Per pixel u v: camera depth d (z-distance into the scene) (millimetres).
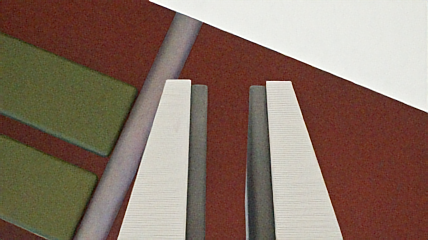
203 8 448
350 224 1001
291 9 423
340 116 1043
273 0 423
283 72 1055
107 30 1054
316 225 113
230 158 1015
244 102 1038
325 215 115
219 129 1025
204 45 1058
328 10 414
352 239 996
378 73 438
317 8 415
